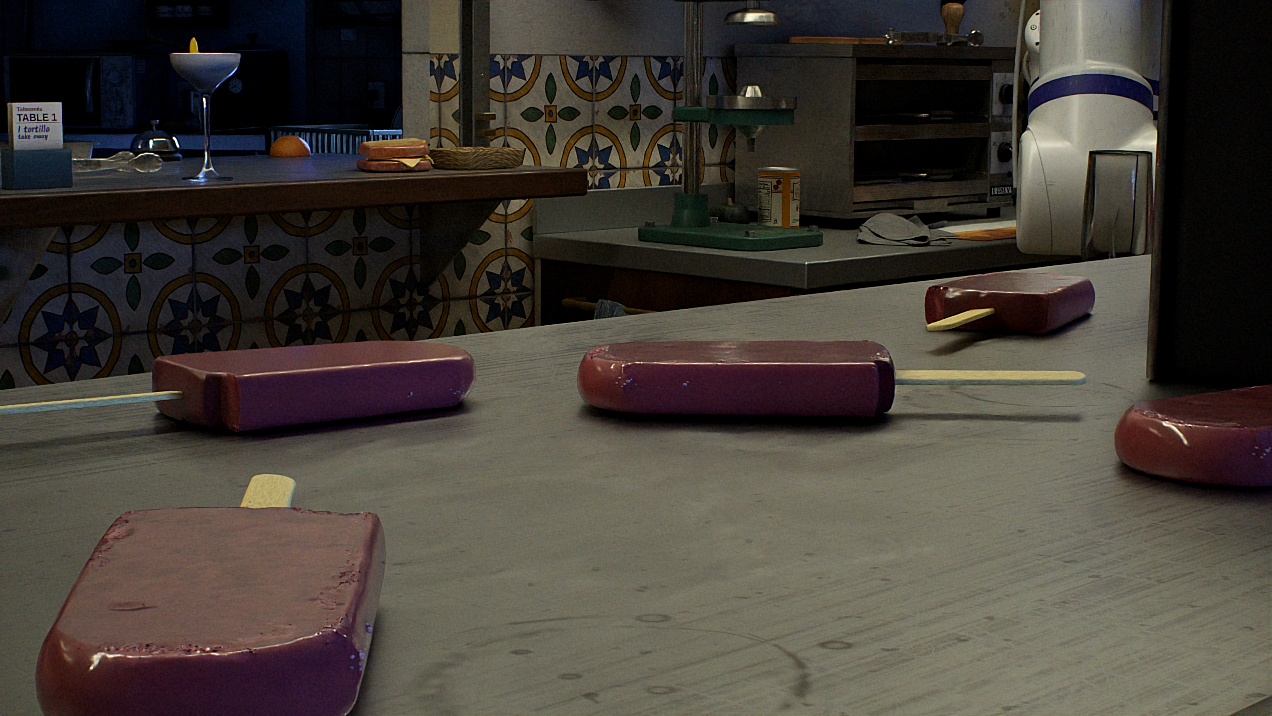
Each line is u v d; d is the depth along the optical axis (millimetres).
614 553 415
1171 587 390
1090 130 2373
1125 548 422
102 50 6436
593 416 577
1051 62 2451
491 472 497
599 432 552
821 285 2845
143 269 2754
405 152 2842
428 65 3167
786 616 369
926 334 758
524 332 755
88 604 310
